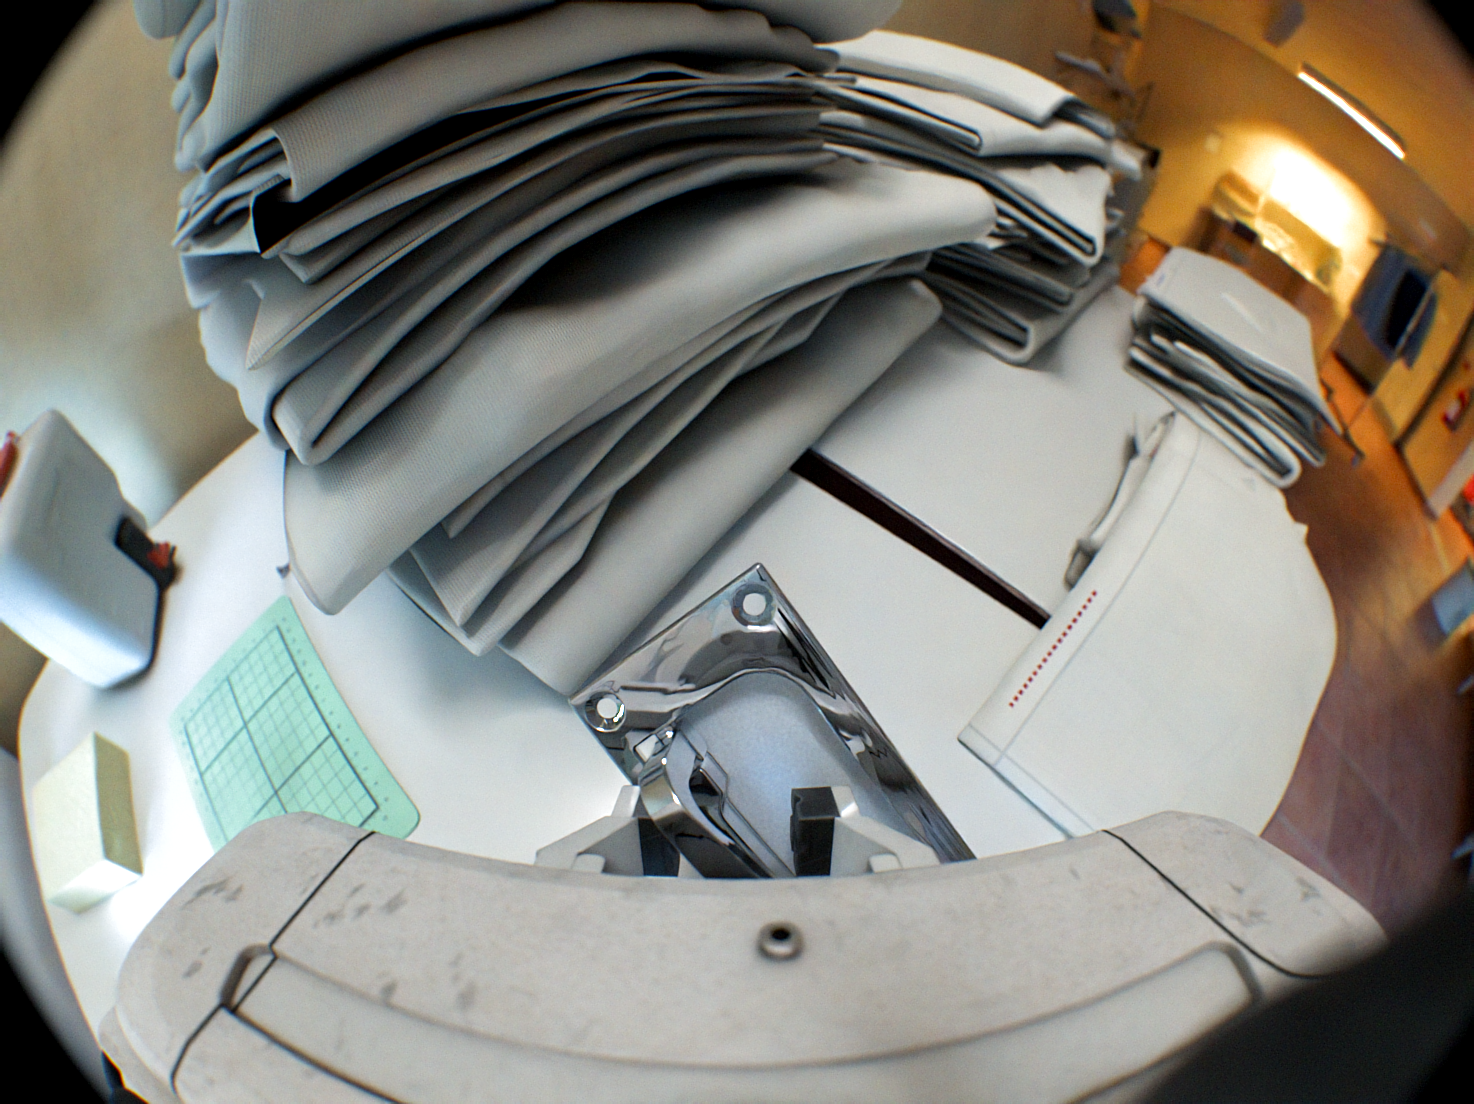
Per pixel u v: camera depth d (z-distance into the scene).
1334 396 2.776
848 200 0.237
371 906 0.054
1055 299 0.447
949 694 0.249
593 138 0.153
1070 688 0.237
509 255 0.156
